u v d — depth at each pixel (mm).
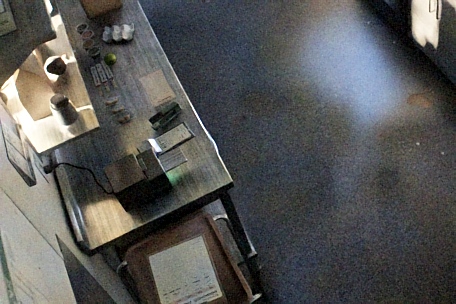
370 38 4244
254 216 3262
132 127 2573
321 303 2943
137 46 2914
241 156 3529
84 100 2389
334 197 3364
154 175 2274
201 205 2536
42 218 1826
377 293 2991
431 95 3902
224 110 3762
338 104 3826
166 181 2320
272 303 2931
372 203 3347
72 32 2970
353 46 4185
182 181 2398
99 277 2245
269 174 3452
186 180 2402
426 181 3457
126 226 2246
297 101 3832
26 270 1417
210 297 2136
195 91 3860
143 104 2664
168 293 2136
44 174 2120
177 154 2390
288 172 3466
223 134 3634
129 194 2232
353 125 3716
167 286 2154
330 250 3143
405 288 3014
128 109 2641
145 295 2111
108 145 2502
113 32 2928
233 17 4354
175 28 4259
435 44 3786
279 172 3464
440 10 3551
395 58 4118
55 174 2349
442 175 3488
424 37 3876
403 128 3713
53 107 2219
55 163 2331
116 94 2699
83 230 2204
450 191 3416
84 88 2433
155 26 4268
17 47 1587
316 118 3744
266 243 3154
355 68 4043
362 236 3206
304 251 3133
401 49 4179
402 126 3723
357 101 3848
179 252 2251
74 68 2508
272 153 3553
